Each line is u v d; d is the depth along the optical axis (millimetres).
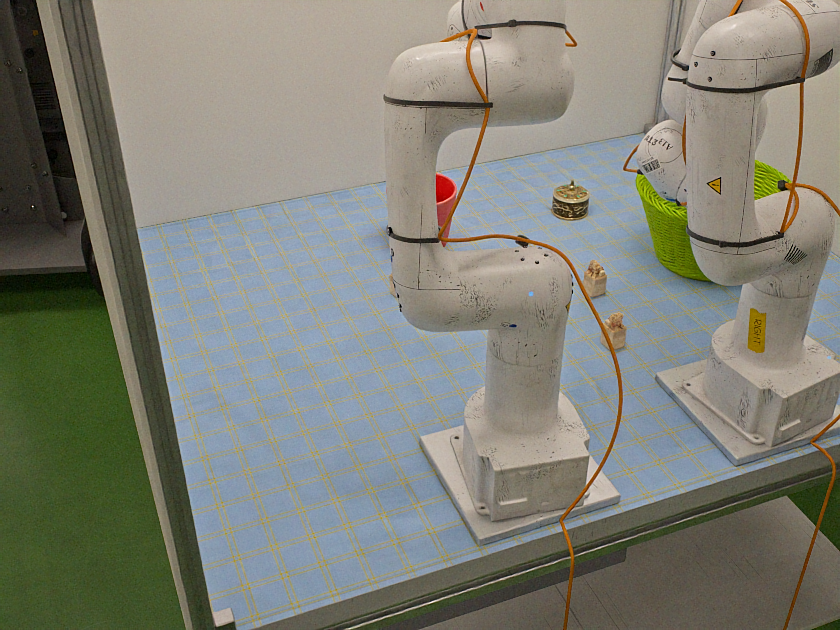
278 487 1136
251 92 1558
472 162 914
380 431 1212
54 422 2288
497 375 1036
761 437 1170
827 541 1674
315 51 1561
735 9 1012
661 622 1544
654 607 1567
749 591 1591
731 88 946
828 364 1169
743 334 1164
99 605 1868
